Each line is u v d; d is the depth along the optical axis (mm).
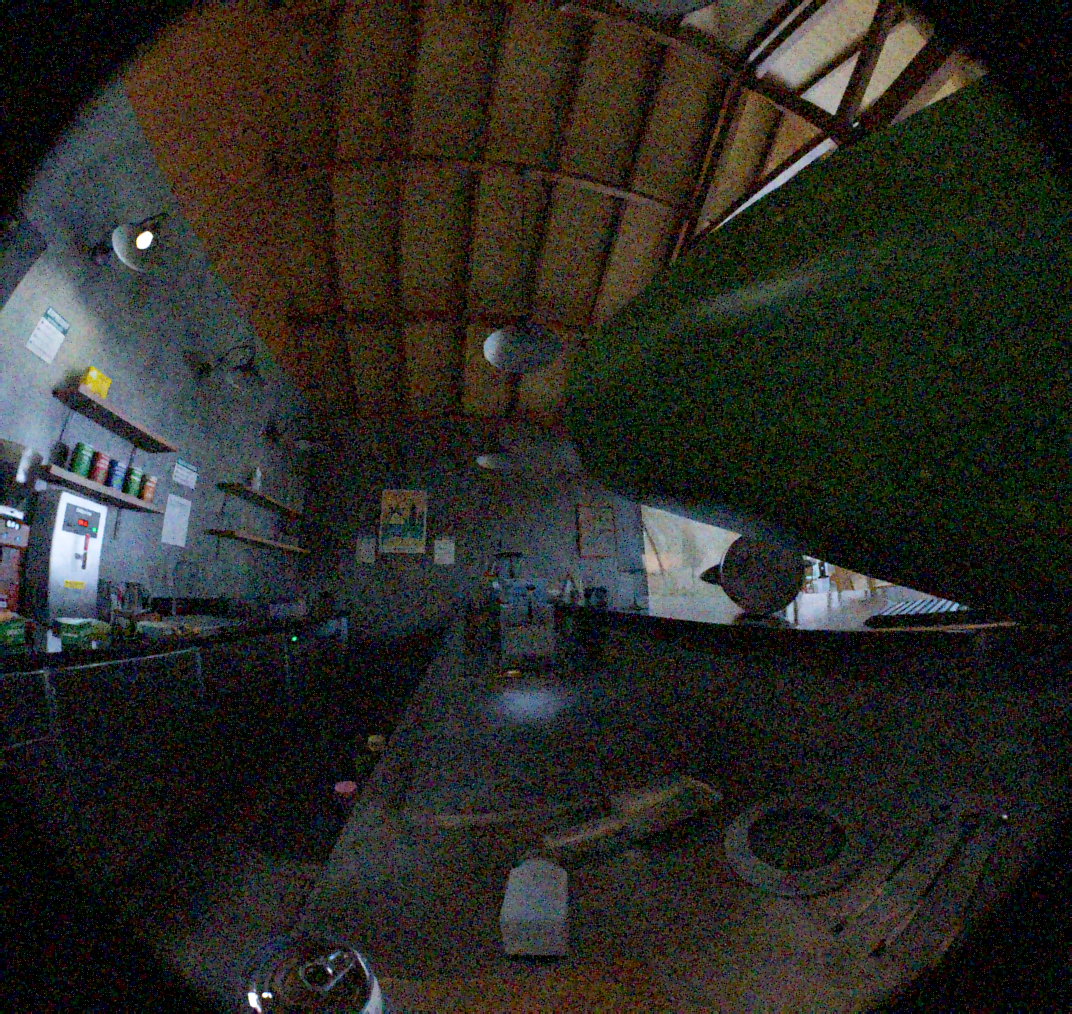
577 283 2711
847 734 258
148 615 698
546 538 3517
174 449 1025
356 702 2421
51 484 386
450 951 90
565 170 1884
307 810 875
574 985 66
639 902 138
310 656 1864
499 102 1376
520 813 270
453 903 139
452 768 361
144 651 528
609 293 2816
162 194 536
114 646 410
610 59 1116
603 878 172
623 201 2065
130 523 858
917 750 161
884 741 206
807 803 192
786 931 69
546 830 249
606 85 1303
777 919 83
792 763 283
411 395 3375
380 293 2463
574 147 1730
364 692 2640
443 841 221
